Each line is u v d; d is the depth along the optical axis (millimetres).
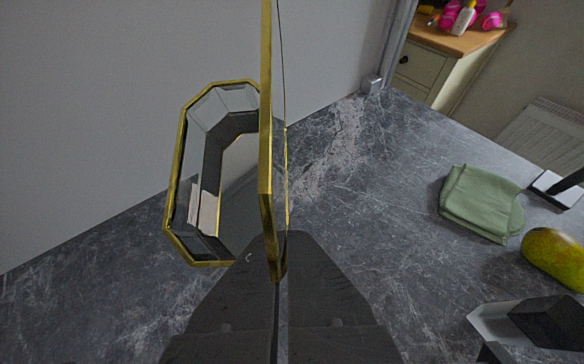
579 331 184
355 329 72
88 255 379
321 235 370
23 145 272
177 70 313
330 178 435
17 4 202
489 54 1049
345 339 68
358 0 406
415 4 443
